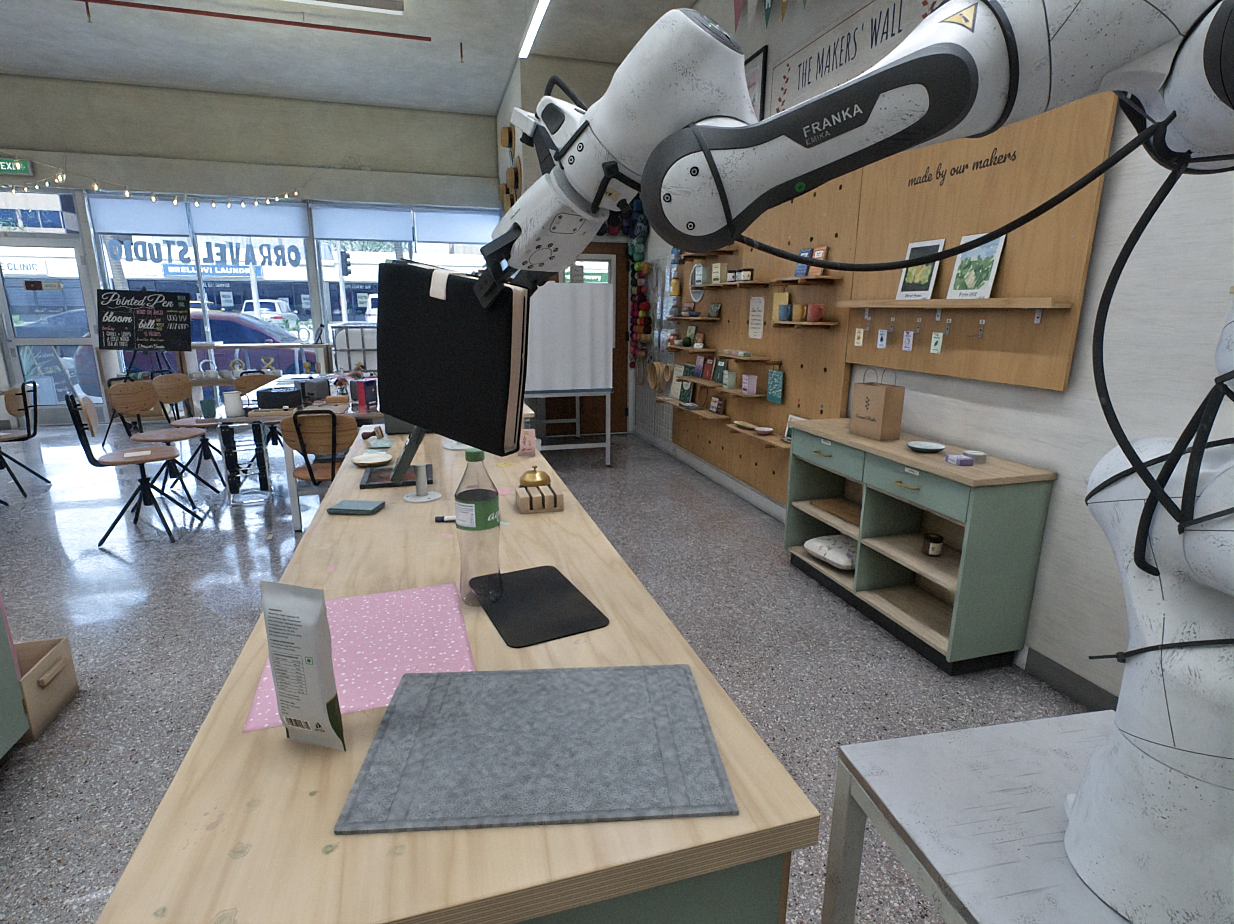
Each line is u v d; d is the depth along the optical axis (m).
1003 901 0.534
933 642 2.467
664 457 5.903
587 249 6.467
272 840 0.552
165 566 3.387
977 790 0.657
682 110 0.561
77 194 6.804
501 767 0.635
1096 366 0.513
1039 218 2.228
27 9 5.059
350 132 7.445
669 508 4.407
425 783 0.613
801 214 3.620
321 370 7.891
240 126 7.135
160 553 3.564
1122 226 2.018
